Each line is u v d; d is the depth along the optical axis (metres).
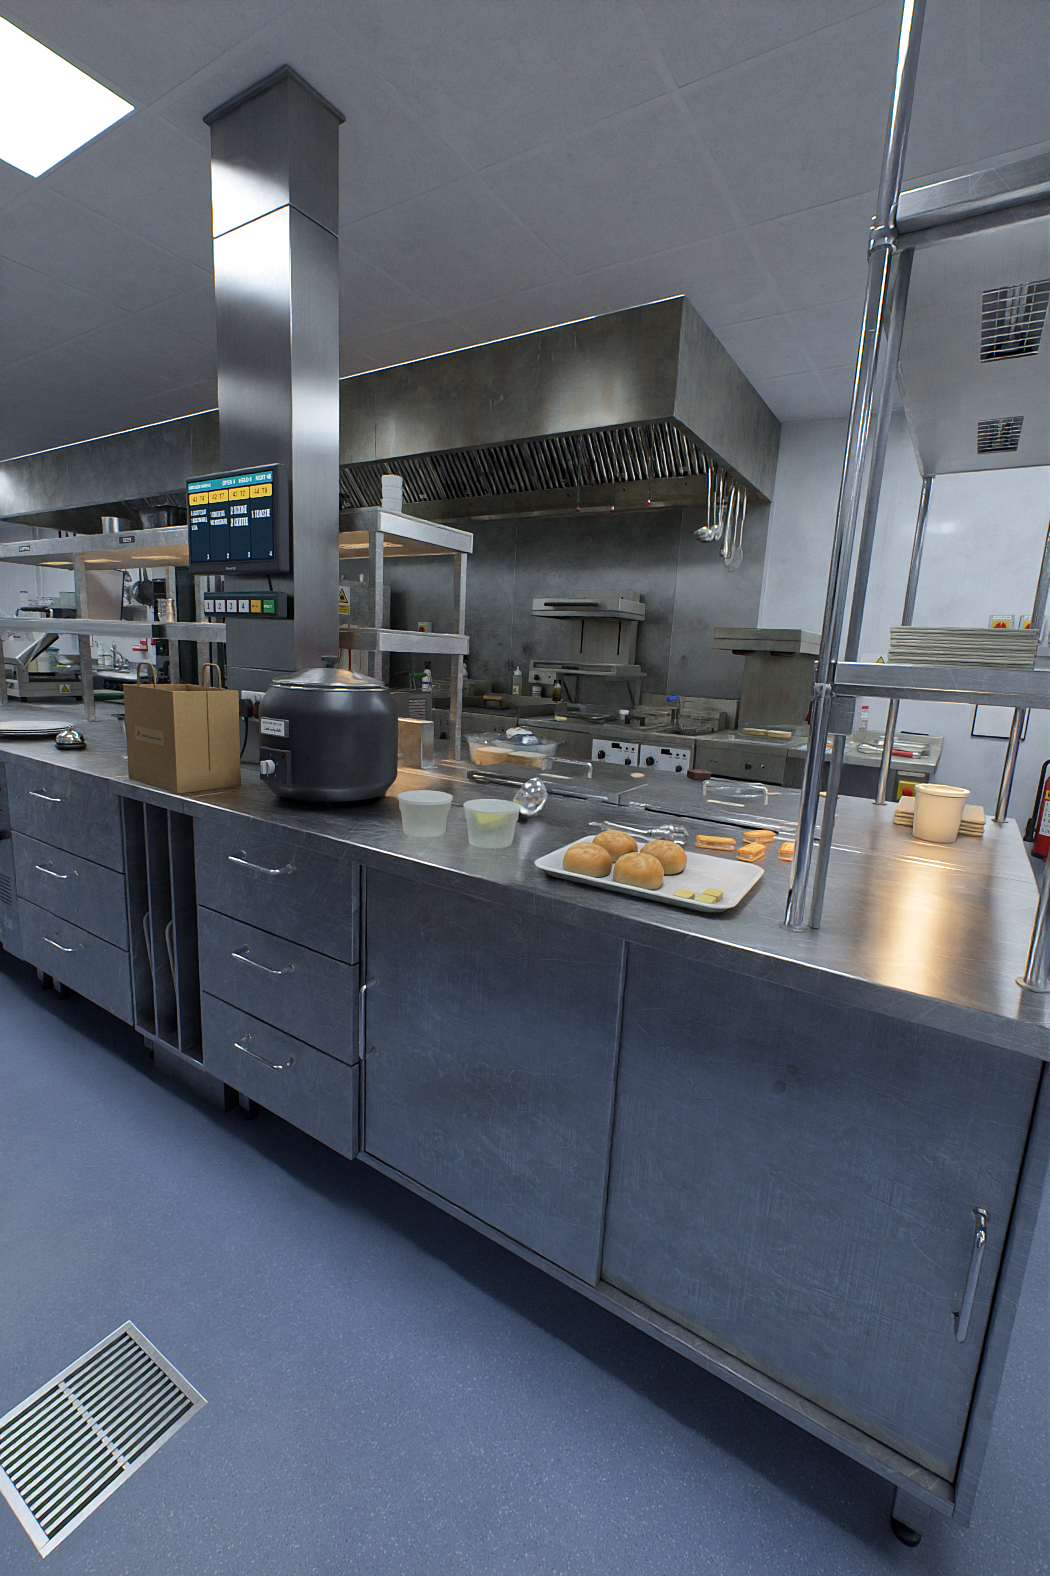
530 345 2.891
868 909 1.108
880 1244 0.959
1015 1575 0.993
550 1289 1.405
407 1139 1.437
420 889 1.322
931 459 1.677
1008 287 0.976
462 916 1.272
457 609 2.281
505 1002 1.243
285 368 1.751
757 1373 1.086
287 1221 1.538
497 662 5.084
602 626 4.421
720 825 1.632
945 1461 0.949
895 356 0.869
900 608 3.639
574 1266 1.236
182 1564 0.961
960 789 1.593
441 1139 1.381
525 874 1.198
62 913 2.137
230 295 1.827
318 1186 1.641
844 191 1.940
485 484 4.674
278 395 1.778
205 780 1.731
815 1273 1.015
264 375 1.796
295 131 1.658
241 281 1.797
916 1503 1.002
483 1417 1.164
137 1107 1.884
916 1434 0.966
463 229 2.203
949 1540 1.030
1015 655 1.069
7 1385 1.176
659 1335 1.152
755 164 1.853
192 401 3.938
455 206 2.091
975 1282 0.858
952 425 1.441
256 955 1.601
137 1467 1.070
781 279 2.398
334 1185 1.647
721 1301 1.107
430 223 2.181
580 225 2.153
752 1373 1.085
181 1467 1.073
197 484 1.876
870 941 0.977
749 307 2.596
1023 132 1.699
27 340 3.217
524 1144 1.263
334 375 1.852
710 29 1.464
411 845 1.339
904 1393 0.967
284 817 1.504
